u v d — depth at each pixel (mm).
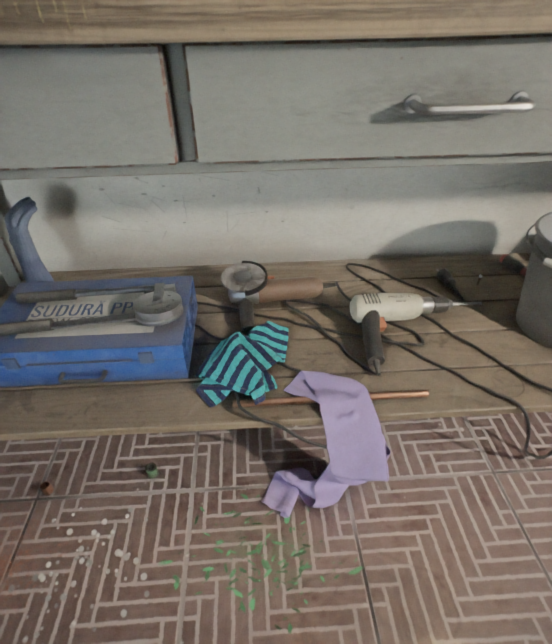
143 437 1058
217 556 836
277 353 985
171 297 936
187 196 1200
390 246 1343
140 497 934
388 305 1028
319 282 1126
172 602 774
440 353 992
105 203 1198
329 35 396
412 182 1212
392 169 1185
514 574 806
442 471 976
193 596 781
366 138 490
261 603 771
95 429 832
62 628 745
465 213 1285
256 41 426
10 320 944
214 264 1348
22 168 489
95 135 471
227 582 799
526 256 1335
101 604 773
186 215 1236
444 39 433
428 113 443
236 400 869
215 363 910
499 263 1304
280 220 1264
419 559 828
